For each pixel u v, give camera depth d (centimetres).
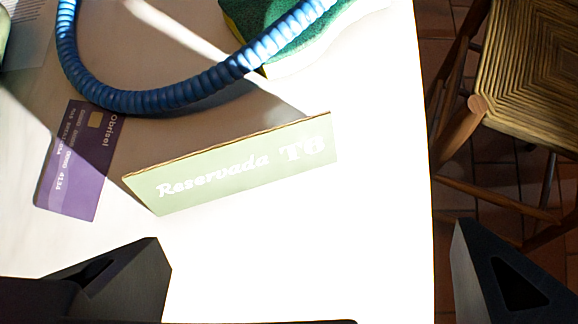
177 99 27.3
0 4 31.0
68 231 27.9
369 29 30.5
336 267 25.9
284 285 25.8
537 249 119.0
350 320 7.0
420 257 25.6
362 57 29.9
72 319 7.4
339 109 28.8
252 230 26.9
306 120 23.5
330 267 25.9
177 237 27.2
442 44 141.7
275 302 25.5
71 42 31.3
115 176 28.8
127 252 11.5
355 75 29.5
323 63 30.0
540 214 80.4
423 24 144.7
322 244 26.3
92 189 28.6
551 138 55.8
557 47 61.5
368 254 25.9
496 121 57.8
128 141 29.5
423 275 25.2
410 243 25.9
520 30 62.3
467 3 146.2
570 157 57.4
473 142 130.7
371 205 26.8
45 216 28.4
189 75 30.6
